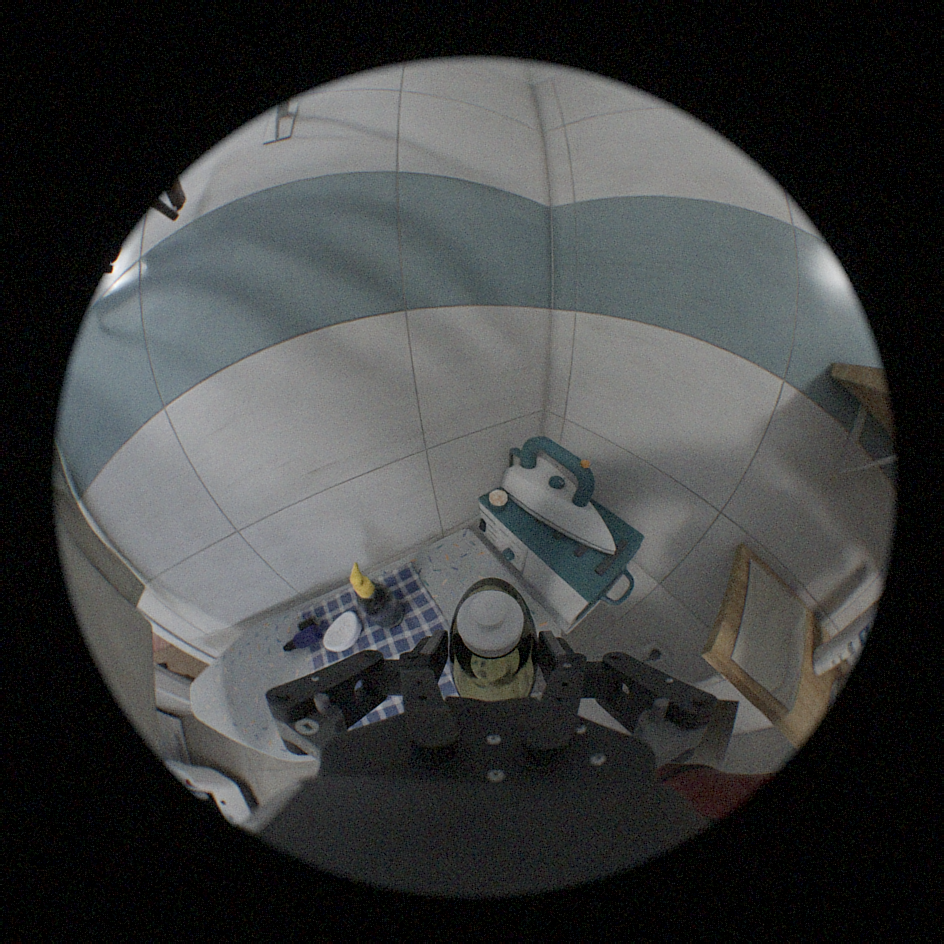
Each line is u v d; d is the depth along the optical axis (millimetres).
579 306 366
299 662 294
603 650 691
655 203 121
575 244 287
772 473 169
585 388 450
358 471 386
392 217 186
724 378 205
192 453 184
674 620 397
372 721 233
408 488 468
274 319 190
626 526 430
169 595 182
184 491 189
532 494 455
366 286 237
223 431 211
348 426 337
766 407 156
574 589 345
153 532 148
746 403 185
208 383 167
